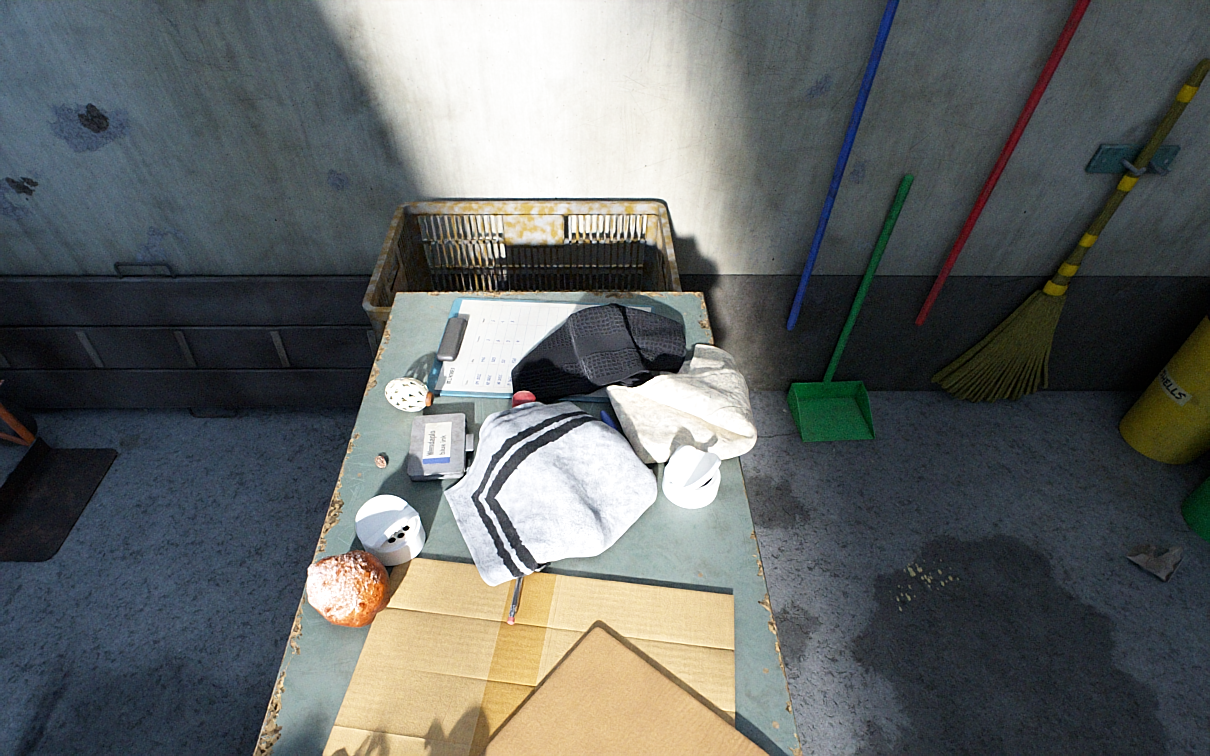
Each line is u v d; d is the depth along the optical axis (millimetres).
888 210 1520
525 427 681
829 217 1533
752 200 1497
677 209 1513
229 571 1563
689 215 1525
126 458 1793
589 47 1242
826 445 1853
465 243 1450
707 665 597
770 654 609
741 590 653
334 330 1701
